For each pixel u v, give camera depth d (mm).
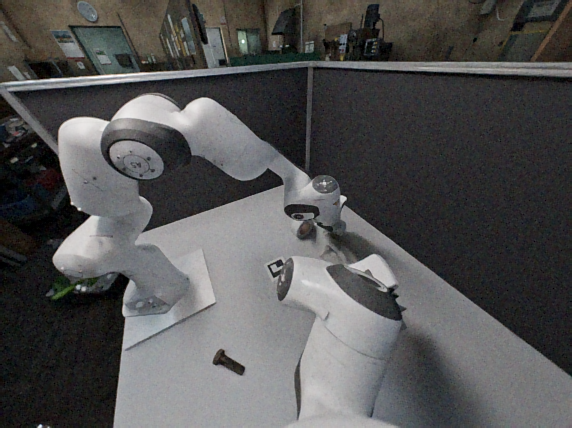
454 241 628
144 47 4857
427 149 600
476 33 2229
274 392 494
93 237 414
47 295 1388
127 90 655
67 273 393
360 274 259
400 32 2872
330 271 265
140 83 661
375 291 215
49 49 4191
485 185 508
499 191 489
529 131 413
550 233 439
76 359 1188
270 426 450
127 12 4427
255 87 849
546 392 476
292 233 923
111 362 1168
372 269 323
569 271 435
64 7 4000
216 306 669
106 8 4258
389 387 493
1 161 1700
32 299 1504
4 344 1270
